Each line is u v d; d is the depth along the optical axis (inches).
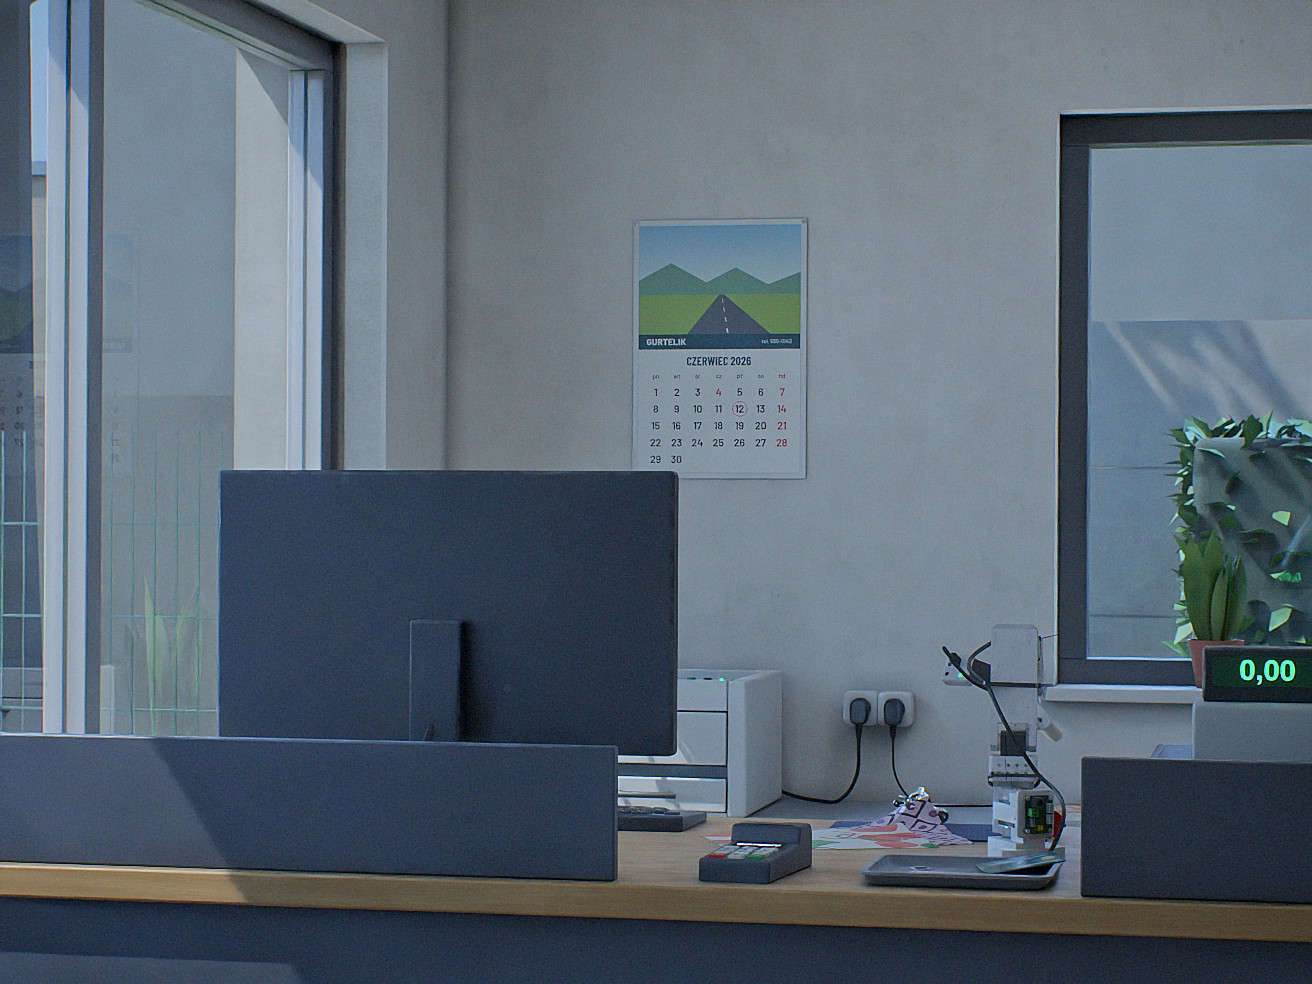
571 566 132.43
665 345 229.47
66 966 127.03
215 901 124.83
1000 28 224.39
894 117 226.03
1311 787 116.25
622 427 230.33
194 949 125.83
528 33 232.06
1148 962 117.52
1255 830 116.69
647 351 229.76
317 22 209.28
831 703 226.80
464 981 123.36
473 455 232.81
